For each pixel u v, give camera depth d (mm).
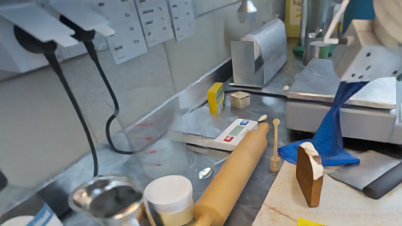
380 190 494
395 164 575
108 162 567
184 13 722
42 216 339
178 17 703
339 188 534
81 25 387
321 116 633
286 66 1105
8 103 405
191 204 465
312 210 489
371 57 384
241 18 911
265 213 485
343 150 634
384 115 590
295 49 1207
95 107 538
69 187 497
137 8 580
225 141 631
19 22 337
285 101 848
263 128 636
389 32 341
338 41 363
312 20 1275
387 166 571
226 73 971
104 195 368
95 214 345
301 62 1142
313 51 992
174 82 749
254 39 842
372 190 496
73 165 496
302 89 630
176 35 710
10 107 408
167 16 666
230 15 958
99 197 366
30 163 449
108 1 515
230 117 705
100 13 505
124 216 347
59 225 367
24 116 427
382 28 358
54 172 489
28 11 354
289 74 1033
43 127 456
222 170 490
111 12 525
